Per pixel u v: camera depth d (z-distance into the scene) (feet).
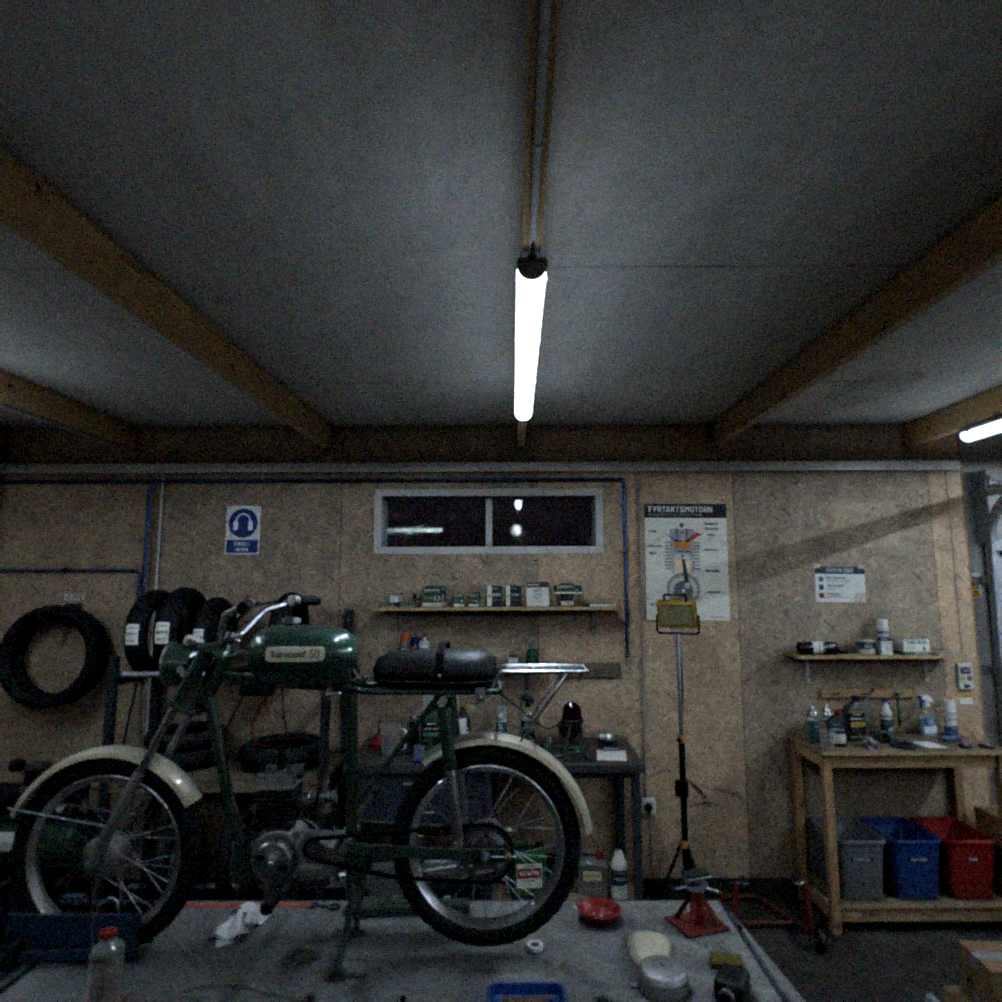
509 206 5.664
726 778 12.700
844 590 13.138
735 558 13.230
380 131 4.717
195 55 4.031
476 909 7.128
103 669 12.685
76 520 13.383
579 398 11.591
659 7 3.705
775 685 12.915
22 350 9.119
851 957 10.402
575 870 6.272
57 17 3.757
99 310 7.792
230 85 4.276
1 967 6.072
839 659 12.972
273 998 5.609
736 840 12.558
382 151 4.936
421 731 11.776
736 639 13.029
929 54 4.040
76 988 5.754
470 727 12.840
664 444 13.528
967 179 5.300
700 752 12.763
